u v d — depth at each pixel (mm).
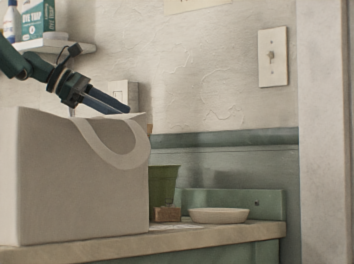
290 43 1550
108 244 1230
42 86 2122
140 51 1852
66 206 1202
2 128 1169
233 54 1652
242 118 1633
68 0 2047
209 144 1688
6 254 1100
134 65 1866
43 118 1167
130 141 1308
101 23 1953
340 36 1446
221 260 1434
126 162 1178
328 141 1462
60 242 1185
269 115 1584
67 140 1216
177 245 1335
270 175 1580
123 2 1897
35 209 1158
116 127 1275
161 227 1420
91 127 1168
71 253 1179
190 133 1729
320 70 1476
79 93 1721
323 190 1468
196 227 1408
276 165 1570
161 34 1804
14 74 1703
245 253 1481
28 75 1724
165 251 1316
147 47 1836
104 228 1253
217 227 1413
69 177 1216
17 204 1137
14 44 1934
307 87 1496
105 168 1273
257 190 1580
